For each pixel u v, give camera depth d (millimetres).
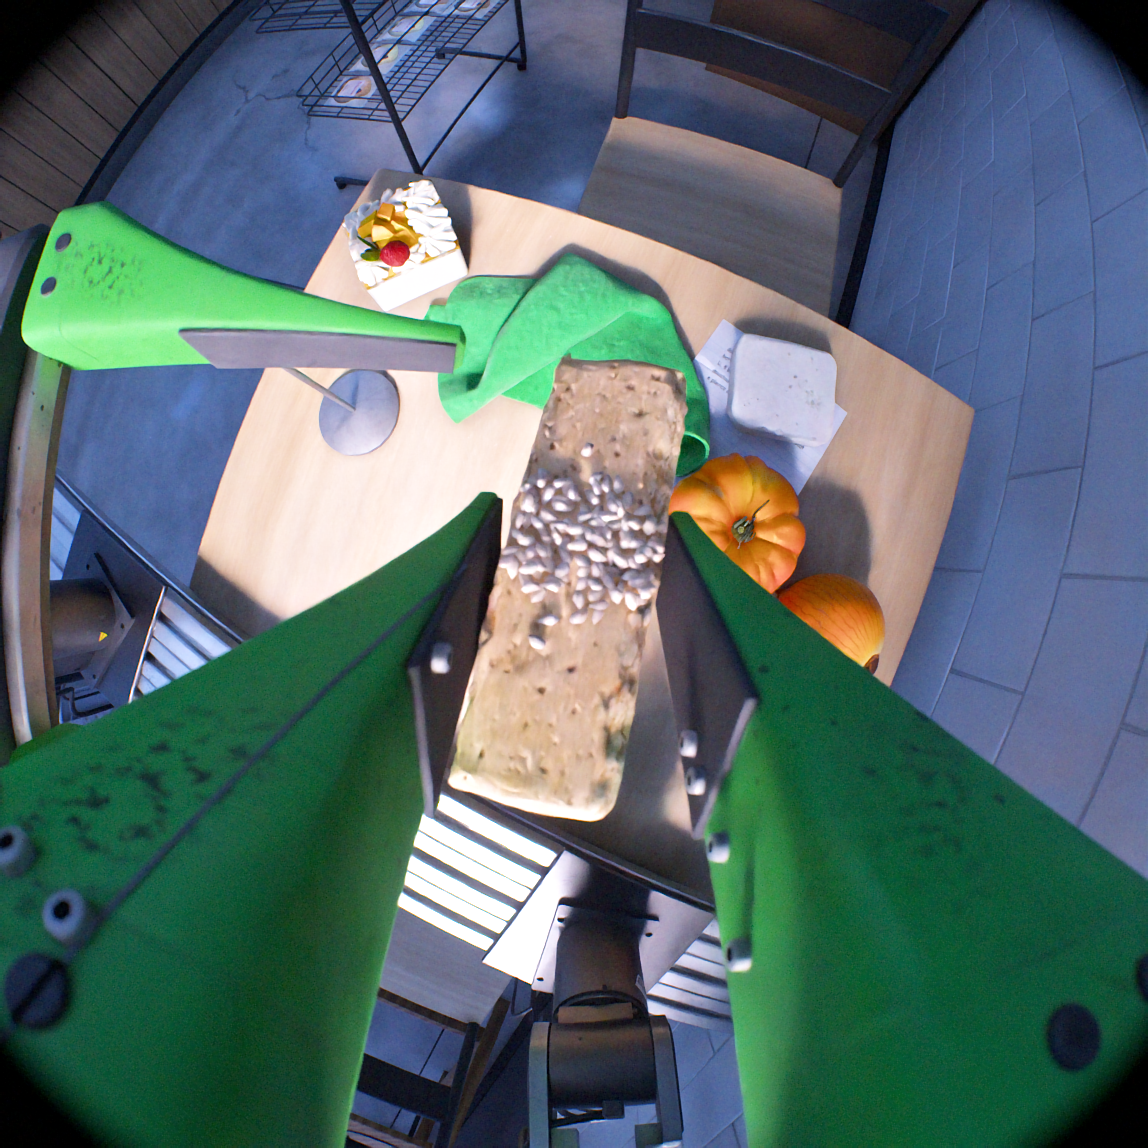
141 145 1094
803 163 1099
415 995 706
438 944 701
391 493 388
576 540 81
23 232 57
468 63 1090
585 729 75
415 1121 1147
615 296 352
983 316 505
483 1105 1057
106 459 1136
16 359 65
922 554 388
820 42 825
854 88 463
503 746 74
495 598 79
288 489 389
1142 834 164
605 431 88
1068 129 311
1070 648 282
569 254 366
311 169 1105
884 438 385
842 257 1109
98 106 801
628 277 382
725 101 1093
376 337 87
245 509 389
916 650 483
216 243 1113
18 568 72
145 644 347
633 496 85
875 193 1036
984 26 484
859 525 387
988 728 340
